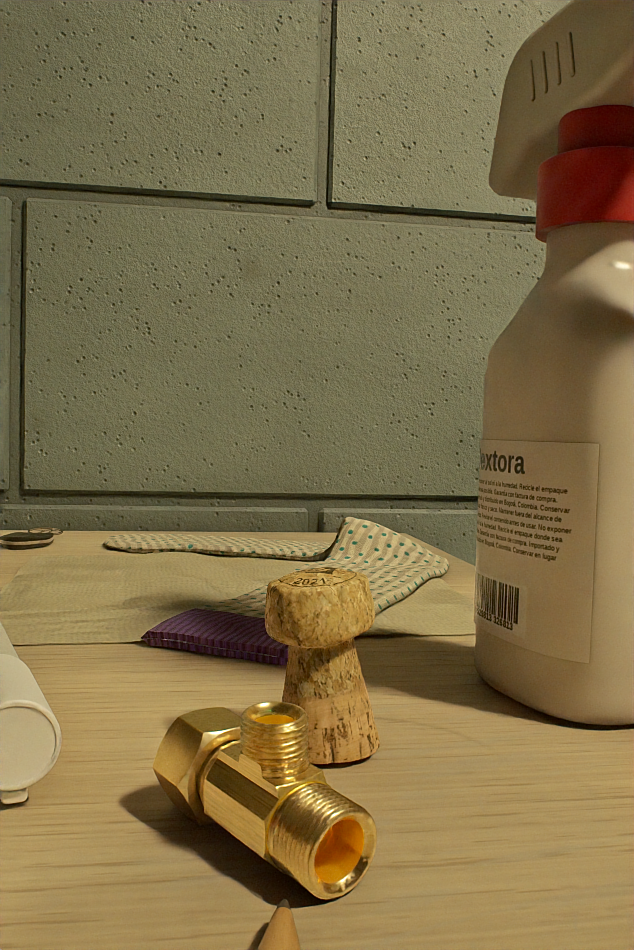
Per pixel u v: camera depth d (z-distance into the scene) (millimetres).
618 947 116
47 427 557
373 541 416
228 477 579
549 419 206
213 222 567
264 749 133
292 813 128
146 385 566
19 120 543
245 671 245
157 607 317
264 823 129
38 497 563
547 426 207
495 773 176
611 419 197
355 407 591
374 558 410
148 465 569
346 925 120
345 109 577
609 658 200
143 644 272
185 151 561
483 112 593
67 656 255
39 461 558
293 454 585
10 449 558
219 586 363
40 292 551
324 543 487
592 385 198
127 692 223
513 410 219
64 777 168
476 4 588
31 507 560
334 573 183
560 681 205
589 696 202
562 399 203
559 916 123
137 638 274
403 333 593
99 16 548
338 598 177
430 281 594
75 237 553
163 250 563
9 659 181
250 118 567
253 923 120
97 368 560
